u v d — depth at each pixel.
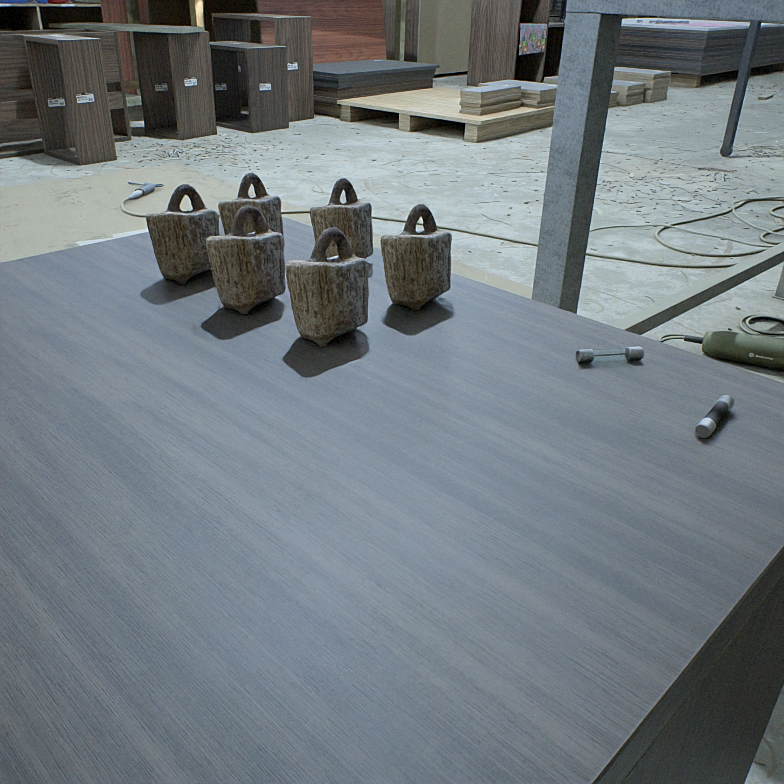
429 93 4.371
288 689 0.188
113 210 2.365
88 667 0.193
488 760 0.172
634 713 0.184
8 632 0.202
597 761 0.173
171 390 0.323
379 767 0.170
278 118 3.755
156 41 3.478
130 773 0.167
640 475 0.275
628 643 0.204
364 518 0.249
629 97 4.835
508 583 0.223
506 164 3.163
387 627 0.207
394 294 0.410
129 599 0.214
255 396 0.320
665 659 0.199
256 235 0.400
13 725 0.177
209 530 0.242
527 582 0.224
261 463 0.276
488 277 1.901
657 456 0.286
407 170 3.015
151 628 0.205
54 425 0.296
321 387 0.329
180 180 2.738
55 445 0.283
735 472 0.278
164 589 0.218
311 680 0.191
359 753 0.173
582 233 1.032
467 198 2.640
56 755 0.171
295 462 0.277
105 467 0.271
